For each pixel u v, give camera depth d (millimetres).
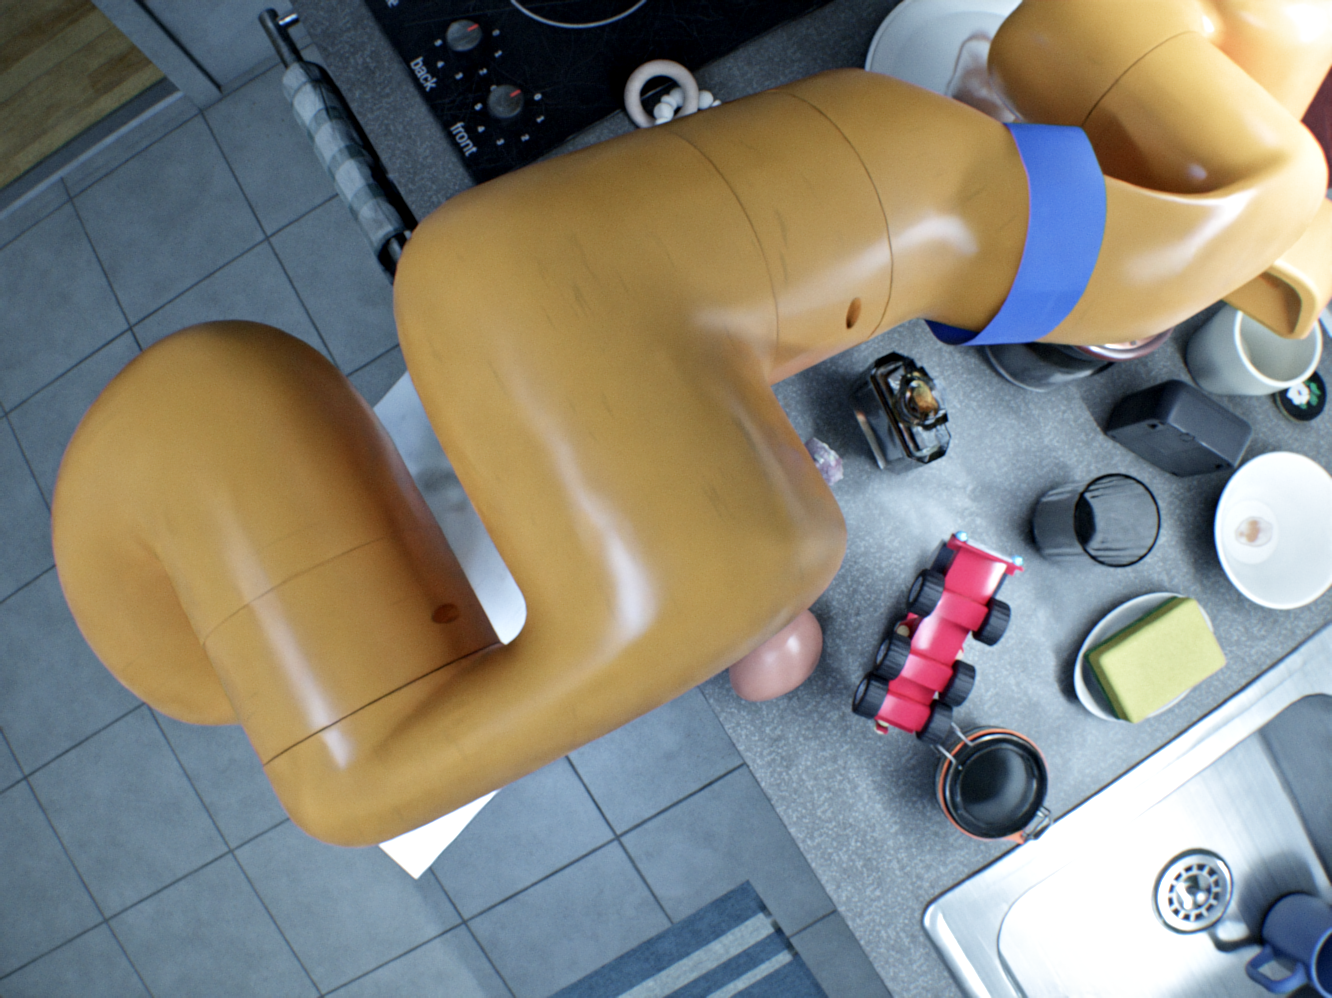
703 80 794
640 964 1612
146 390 287
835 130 272
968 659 756
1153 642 701
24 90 1751
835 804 748
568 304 236
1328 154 590
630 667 237
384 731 270
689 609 231
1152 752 749
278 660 274
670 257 247
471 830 1637
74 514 300
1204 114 325
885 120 278
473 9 795
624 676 238
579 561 234
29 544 1680
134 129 1740
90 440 292
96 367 1704
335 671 273
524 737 249
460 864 1633
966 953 735
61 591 1673
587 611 235
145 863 1634
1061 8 352
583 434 232
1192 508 764
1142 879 900
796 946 1618
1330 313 769
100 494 296
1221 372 713
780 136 268
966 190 284
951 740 707
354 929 1624
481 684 257
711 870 1630
